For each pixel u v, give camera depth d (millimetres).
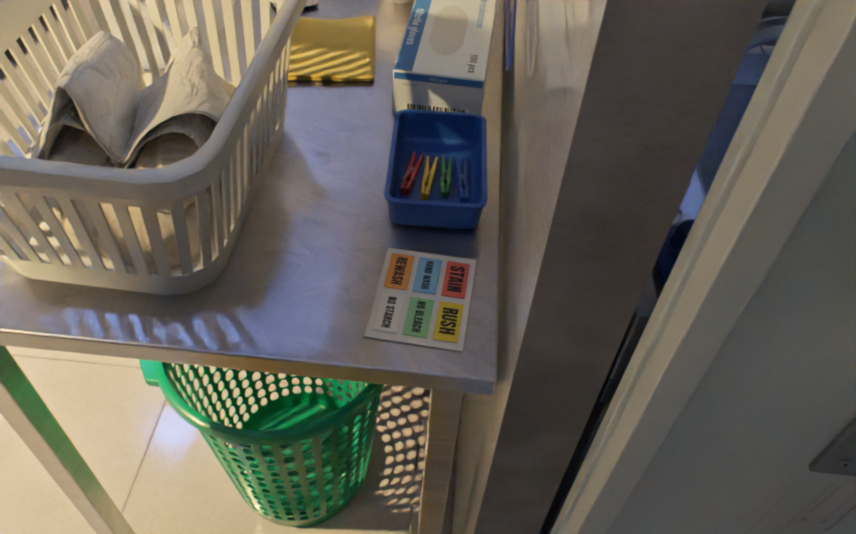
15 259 703
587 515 697
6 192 605
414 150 894
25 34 783
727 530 761
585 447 773
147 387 1652
